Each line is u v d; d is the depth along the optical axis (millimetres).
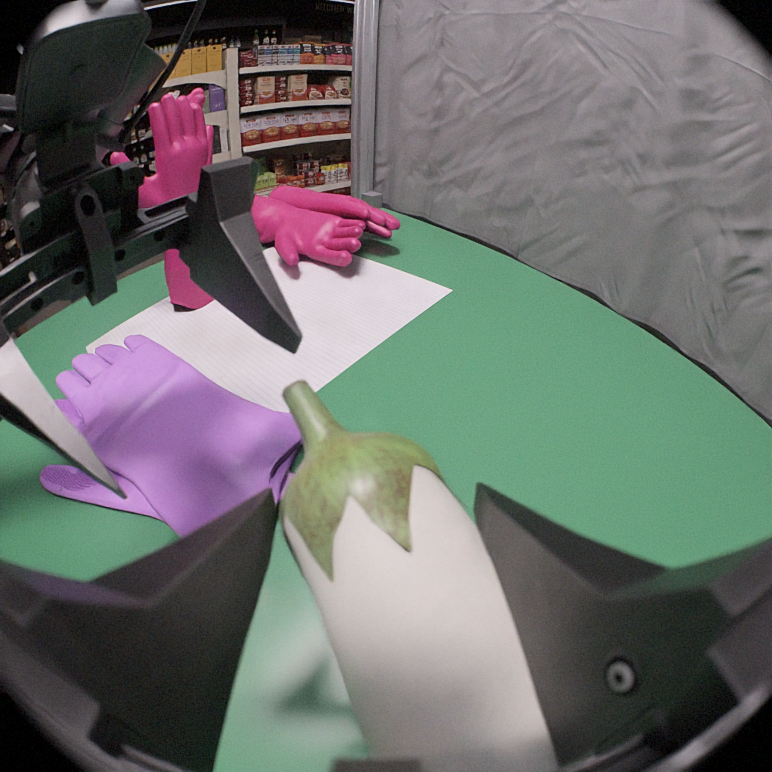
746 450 282
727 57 132
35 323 1961
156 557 51
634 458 286
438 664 60
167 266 399
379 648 65
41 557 169
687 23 139
